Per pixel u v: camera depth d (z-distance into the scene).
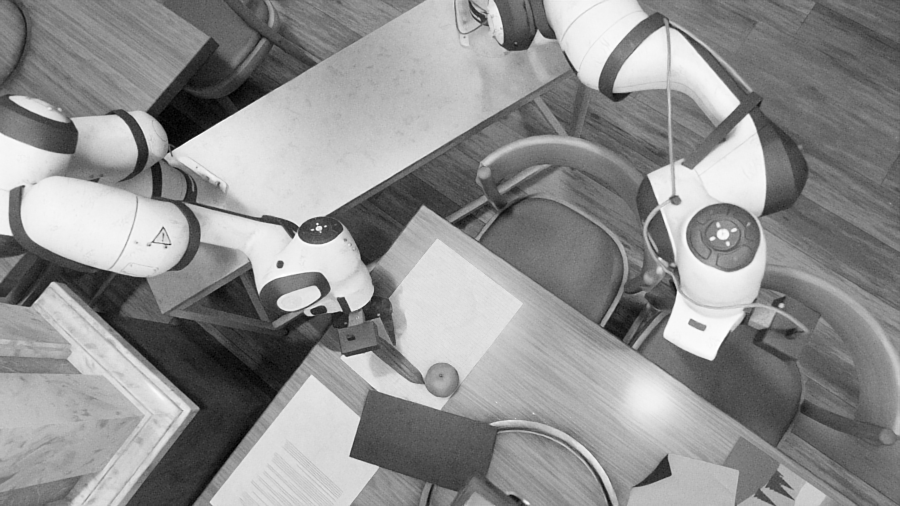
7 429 0.887
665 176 0.613
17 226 0.637
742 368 1.326
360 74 1.360
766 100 1.952
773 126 0.587
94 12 1.451
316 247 0.840
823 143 1.893
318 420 1.132
